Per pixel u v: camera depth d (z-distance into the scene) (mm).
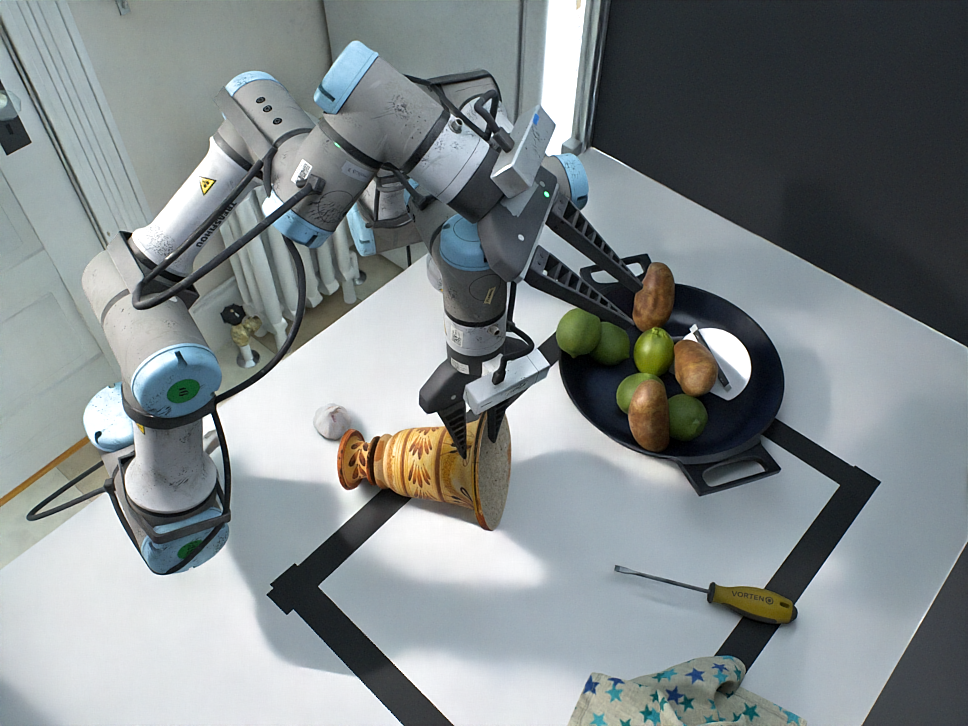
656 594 1029
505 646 986
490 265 694
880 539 1080
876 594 1033
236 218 1986
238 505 1096
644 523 1089
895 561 1061
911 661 912
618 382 1223
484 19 1665
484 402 819
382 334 1282
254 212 2032
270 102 733
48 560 1044
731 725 889
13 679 954
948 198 1163
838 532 1085
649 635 997
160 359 708
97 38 1620
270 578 1034
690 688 929
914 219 1217
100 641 982
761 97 1269
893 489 1126
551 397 1213
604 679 948
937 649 833
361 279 2514
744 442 1110
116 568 1039
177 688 950
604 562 1054
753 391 1212
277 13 1926
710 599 1002
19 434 1976
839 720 939
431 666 970
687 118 1387
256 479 1121
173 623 997
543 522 1087
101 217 1814
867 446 1168
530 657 978
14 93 1551
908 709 781
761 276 1372
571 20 1638
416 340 1276
